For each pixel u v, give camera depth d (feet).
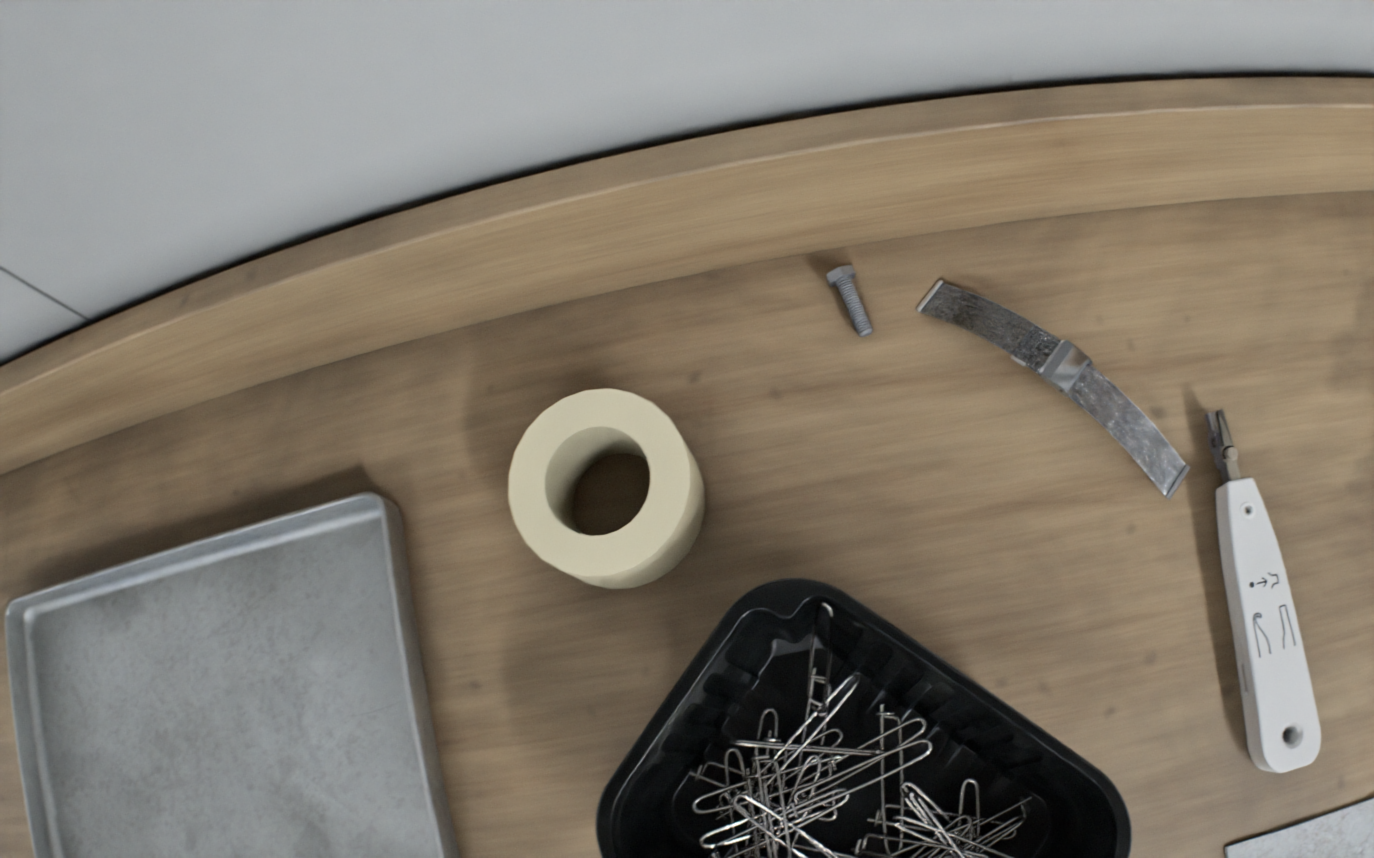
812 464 1.555
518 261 1.430
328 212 1.301
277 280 1.291
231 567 1.549
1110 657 1.491
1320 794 1.441
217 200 1.172
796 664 1.504
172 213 1.159
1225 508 1.471
